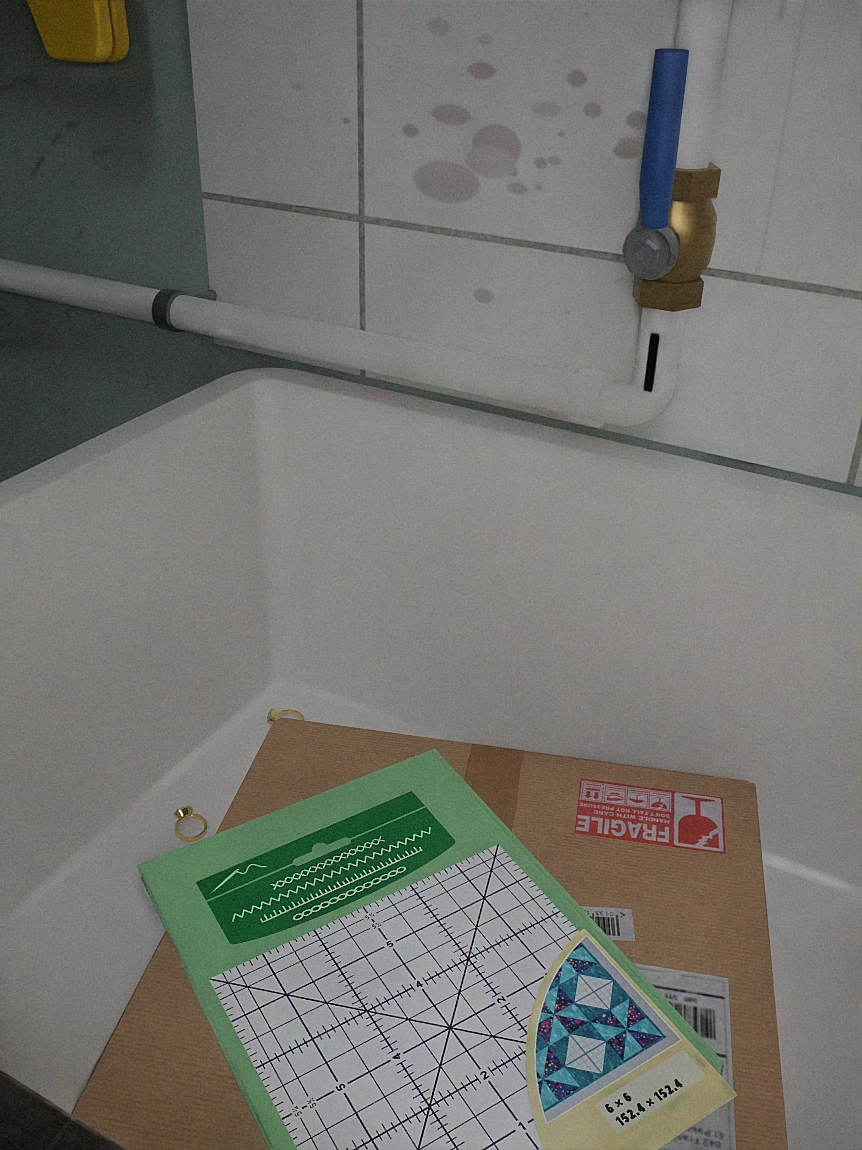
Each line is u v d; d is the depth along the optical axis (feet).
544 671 2.218
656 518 1.931
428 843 1.740
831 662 1.890
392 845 1.738
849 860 2.059
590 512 1.993
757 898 1.694
